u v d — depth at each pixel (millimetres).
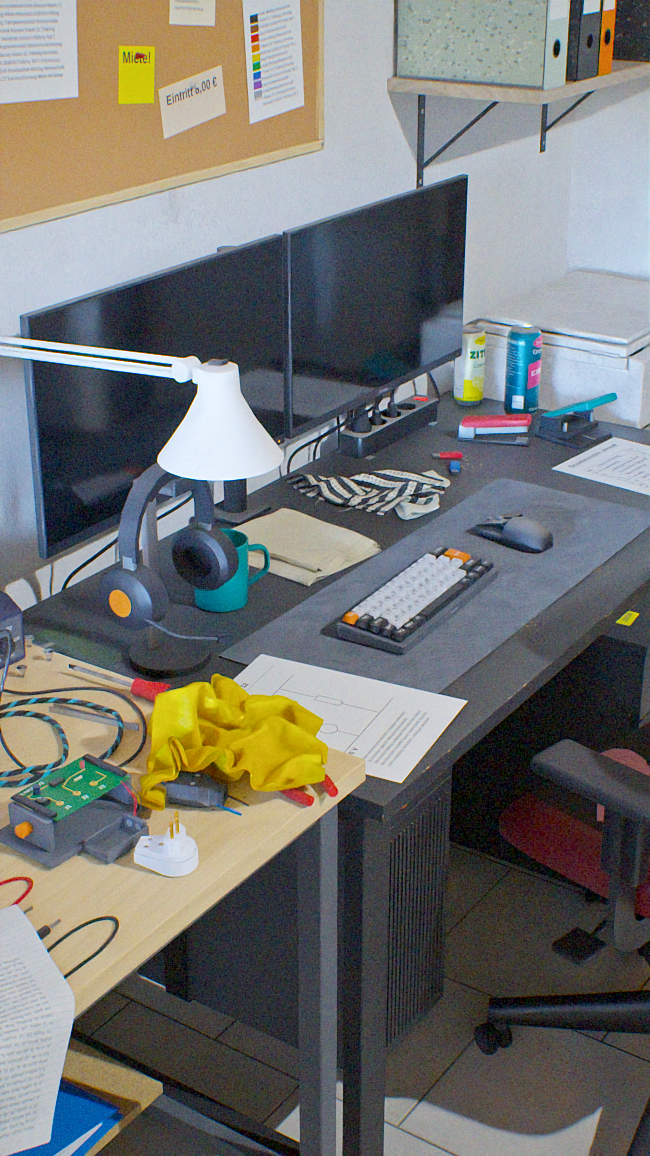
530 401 3012
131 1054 2533
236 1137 2118
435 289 2764
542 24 2614
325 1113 1977
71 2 2110
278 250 2350
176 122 2343
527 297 3276
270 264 2342
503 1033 2500
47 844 1608
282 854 2083
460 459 2835
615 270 3511
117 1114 2131
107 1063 2224
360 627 2178
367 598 2227
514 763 2811
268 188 2584
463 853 3034
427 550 2465
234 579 2254
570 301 3247
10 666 1998
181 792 1690
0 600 1980
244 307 2314
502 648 2172
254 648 2167
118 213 2298
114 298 2073
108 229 2288
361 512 2612
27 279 2177
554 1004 2463
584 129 3437
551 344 3175
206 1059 2523
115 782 1662
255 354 2364
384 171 2860
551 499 2654
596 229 3502
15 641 1988
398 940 2125
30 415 2005
